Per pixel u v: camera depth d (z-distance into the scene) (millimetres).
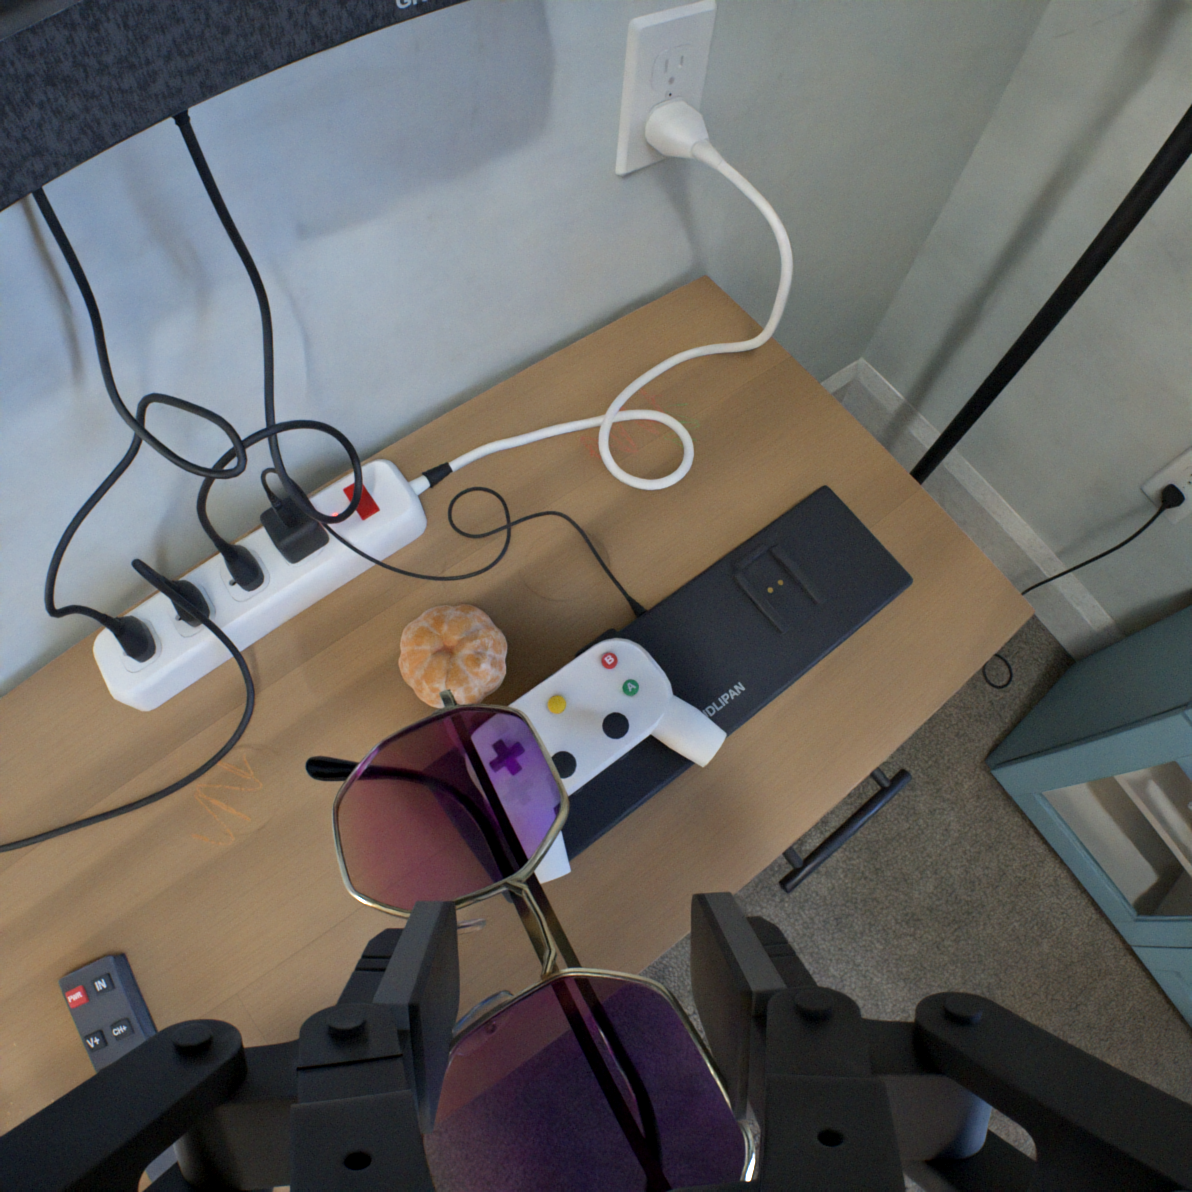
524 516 515
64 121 175
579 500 523
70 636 466
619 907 421
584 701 424
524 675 471
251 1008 379
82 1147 50
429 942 106
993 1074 68
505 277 487
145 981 377
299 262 368
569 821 427
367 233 383
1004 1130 828
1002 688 1076
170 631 427
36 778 415
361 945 400
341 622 475
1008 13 570
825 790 457
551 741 413
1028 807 936
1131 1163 50
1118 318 755
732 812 447
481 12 310
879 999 896
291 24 201
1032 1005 898
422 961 99
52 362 307
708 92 454
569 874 426
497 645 429
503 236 454
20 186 180
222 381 396
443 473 502
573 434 544
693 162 508
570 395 557
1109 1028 886
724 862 435
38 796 411
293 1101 71
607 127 429
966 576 524
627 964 408
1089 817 945
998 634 508
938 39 549
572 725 418
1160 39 525
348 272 396
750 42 435
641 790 437
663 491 531
